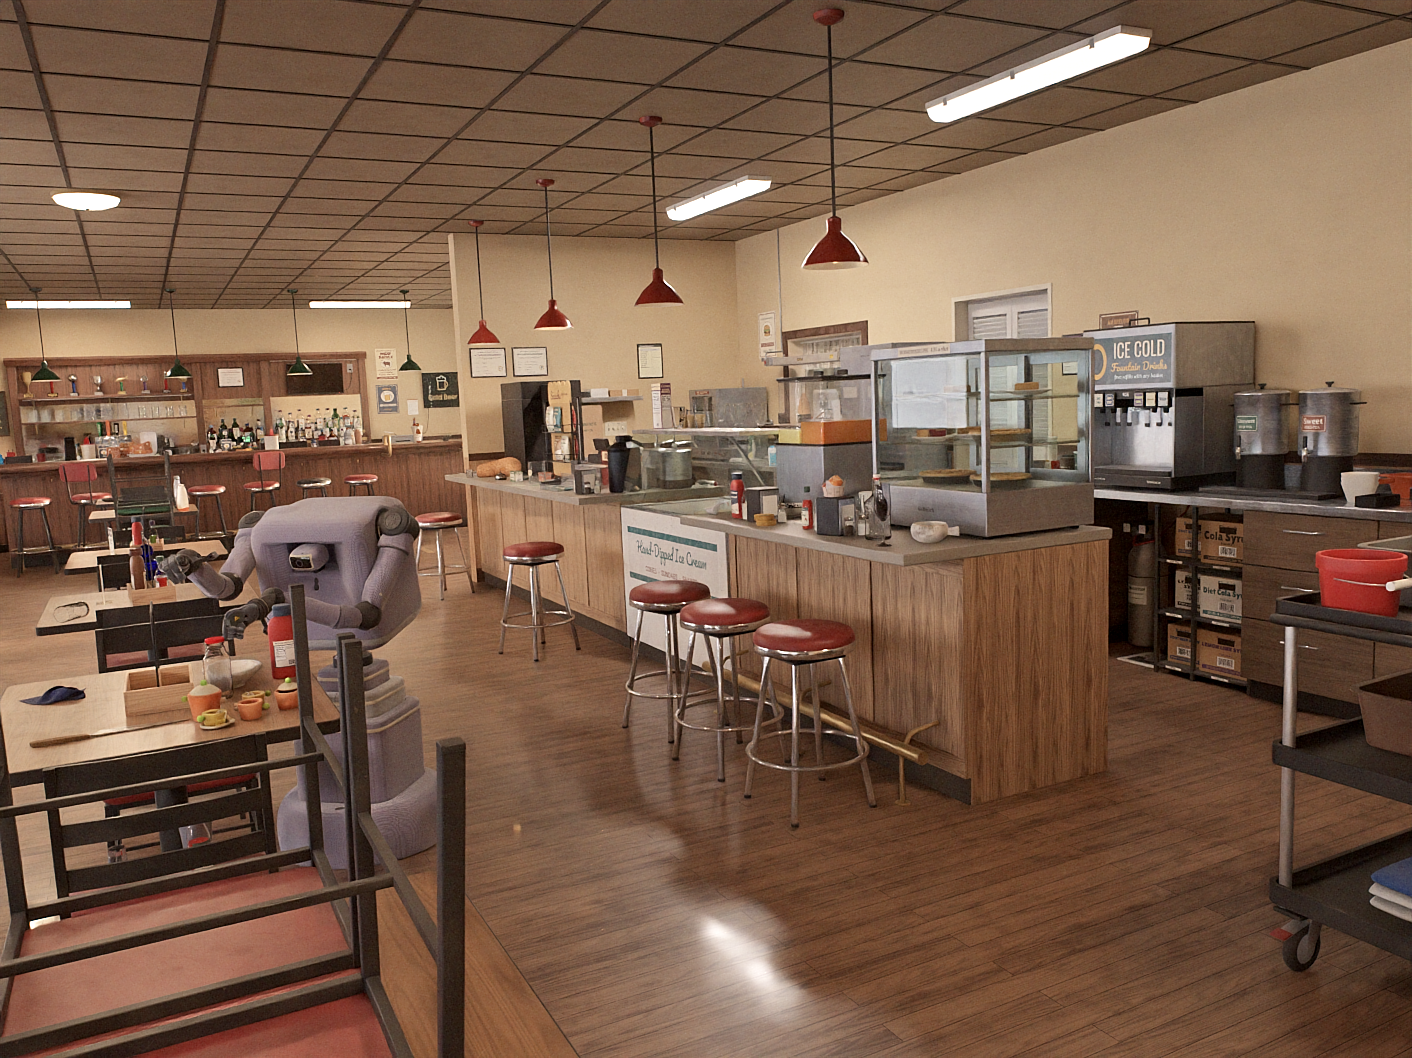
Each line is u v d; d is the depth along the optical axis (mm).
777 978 2761
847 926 3014
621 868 3450
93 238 8350
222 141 5584
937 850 3483
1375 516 4314
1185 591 5430
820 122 5721
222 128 5333
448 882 858
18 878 1461
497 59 4452
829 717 4229
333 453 12387
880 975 2754
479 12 3912
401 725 3706
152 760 2099
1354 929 2487
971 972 2750
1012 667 3870
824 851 3512
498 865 3512
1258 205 5389
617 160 6418
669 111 5373
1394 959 2726
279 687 2678
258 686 2908
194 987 1278
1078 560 3969
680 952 2911
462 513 13460
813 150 6376
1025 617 3876
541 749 4672
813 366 9286
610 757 4528
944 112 5337
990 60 4740
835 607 4460
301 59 4347
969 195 7199
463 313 8916
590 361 9456
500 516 8535
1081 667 4026
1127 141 6045
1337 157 5020
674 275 9744
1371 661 4403
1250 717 4694
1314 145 5111
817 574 4558
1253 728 4547
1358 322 5007
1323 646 4578
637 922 3089
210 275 10808
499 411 9129
